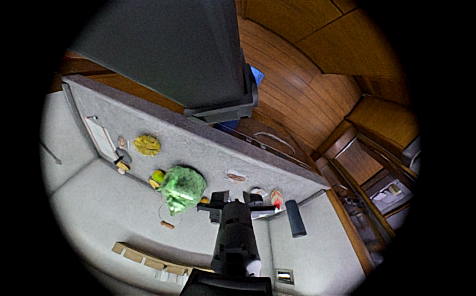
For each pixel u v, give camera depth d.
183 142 0.332
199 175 0.402
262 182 0.433
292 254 0.411
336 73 0.586
